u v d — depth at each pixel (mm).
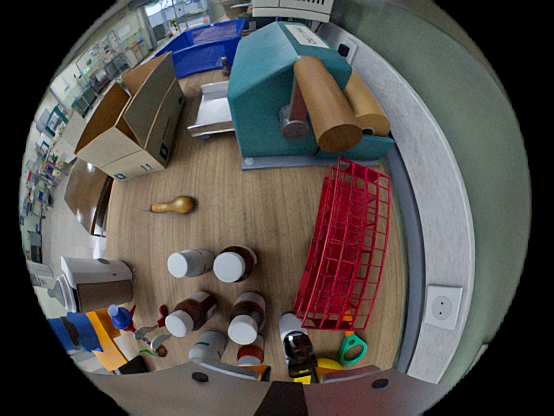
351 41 263
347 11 223
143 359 153
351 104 209
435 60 93
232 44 311
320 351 204
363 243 260
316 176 297
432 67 112
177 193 275
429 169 186
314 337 213
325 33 373
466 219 111
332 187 288
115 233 241
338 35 308
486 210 82
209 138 312
